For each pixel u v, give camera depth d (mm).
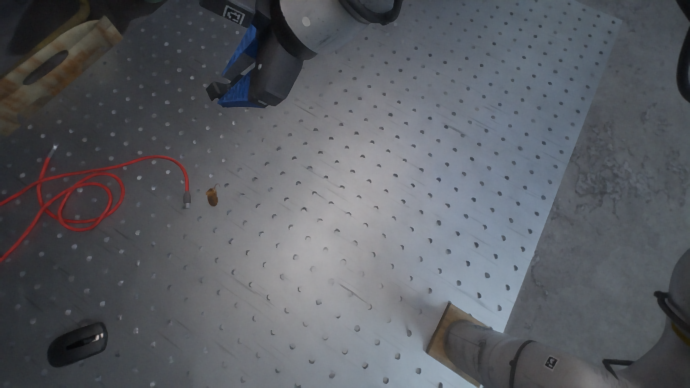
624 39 1844
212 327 571
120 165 676
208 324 573
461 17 868
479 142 725
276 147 708
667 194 1489
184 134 715
